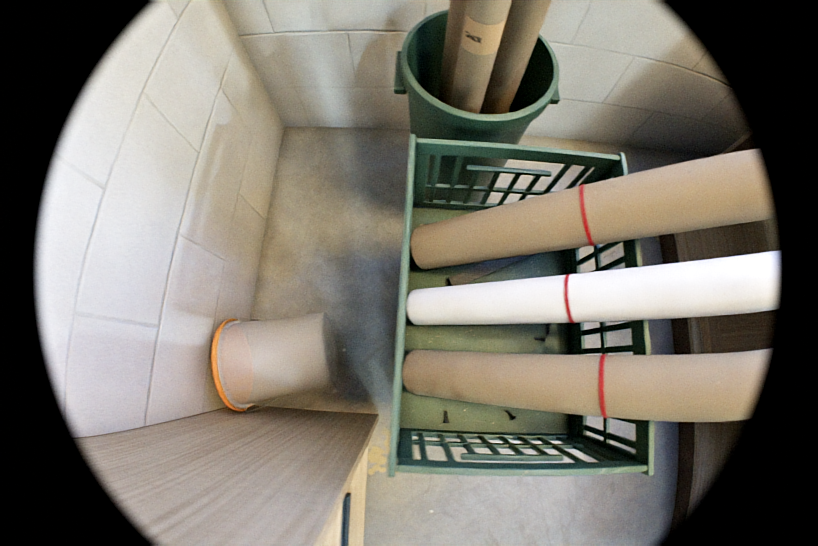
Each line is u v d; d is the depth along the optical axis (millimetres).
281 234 1205
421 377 539
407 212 463
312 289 1152
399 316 425
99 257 513
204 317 853
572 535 942
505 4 452
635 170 1284
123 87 517
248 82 998
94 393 493
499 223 505
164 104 641
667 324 1120
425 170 566
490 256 540
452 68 708
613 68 950
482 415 604
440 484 991
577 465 390
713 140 1193
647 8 719
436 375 520
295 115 1263
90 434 469
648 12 731
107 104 487
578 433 565
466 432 579
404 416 604
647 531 932
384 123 1299
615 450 451
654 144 1287
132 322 598
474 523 959
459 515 966
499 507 971
